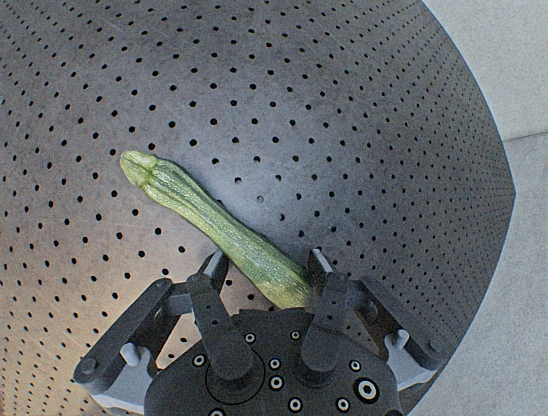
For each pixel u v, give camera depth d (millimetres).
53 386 84
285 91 140
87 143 96
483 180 261
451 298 249
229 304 140
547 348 159
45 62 67
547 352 155
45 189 86
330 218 162
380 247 183
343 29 151
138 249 116
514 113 412
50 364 85
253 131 135
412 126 188
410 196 192
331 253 165
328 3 143
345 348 54
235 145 132
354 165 165
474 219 254
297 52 139
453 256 236
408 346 56
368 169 171
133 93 106
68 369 93
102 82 93
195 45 113
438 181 209
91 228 103
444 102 210
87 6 69
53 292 91
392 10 173
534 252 281
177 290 80
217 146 128
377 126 171
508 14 198
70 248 97
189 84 116
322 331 53
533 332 201
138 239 116
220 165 130
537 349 176
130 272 115
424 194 201
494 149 281
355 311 98
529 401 130
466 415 207
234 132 131
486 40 312
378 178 175
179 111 117
